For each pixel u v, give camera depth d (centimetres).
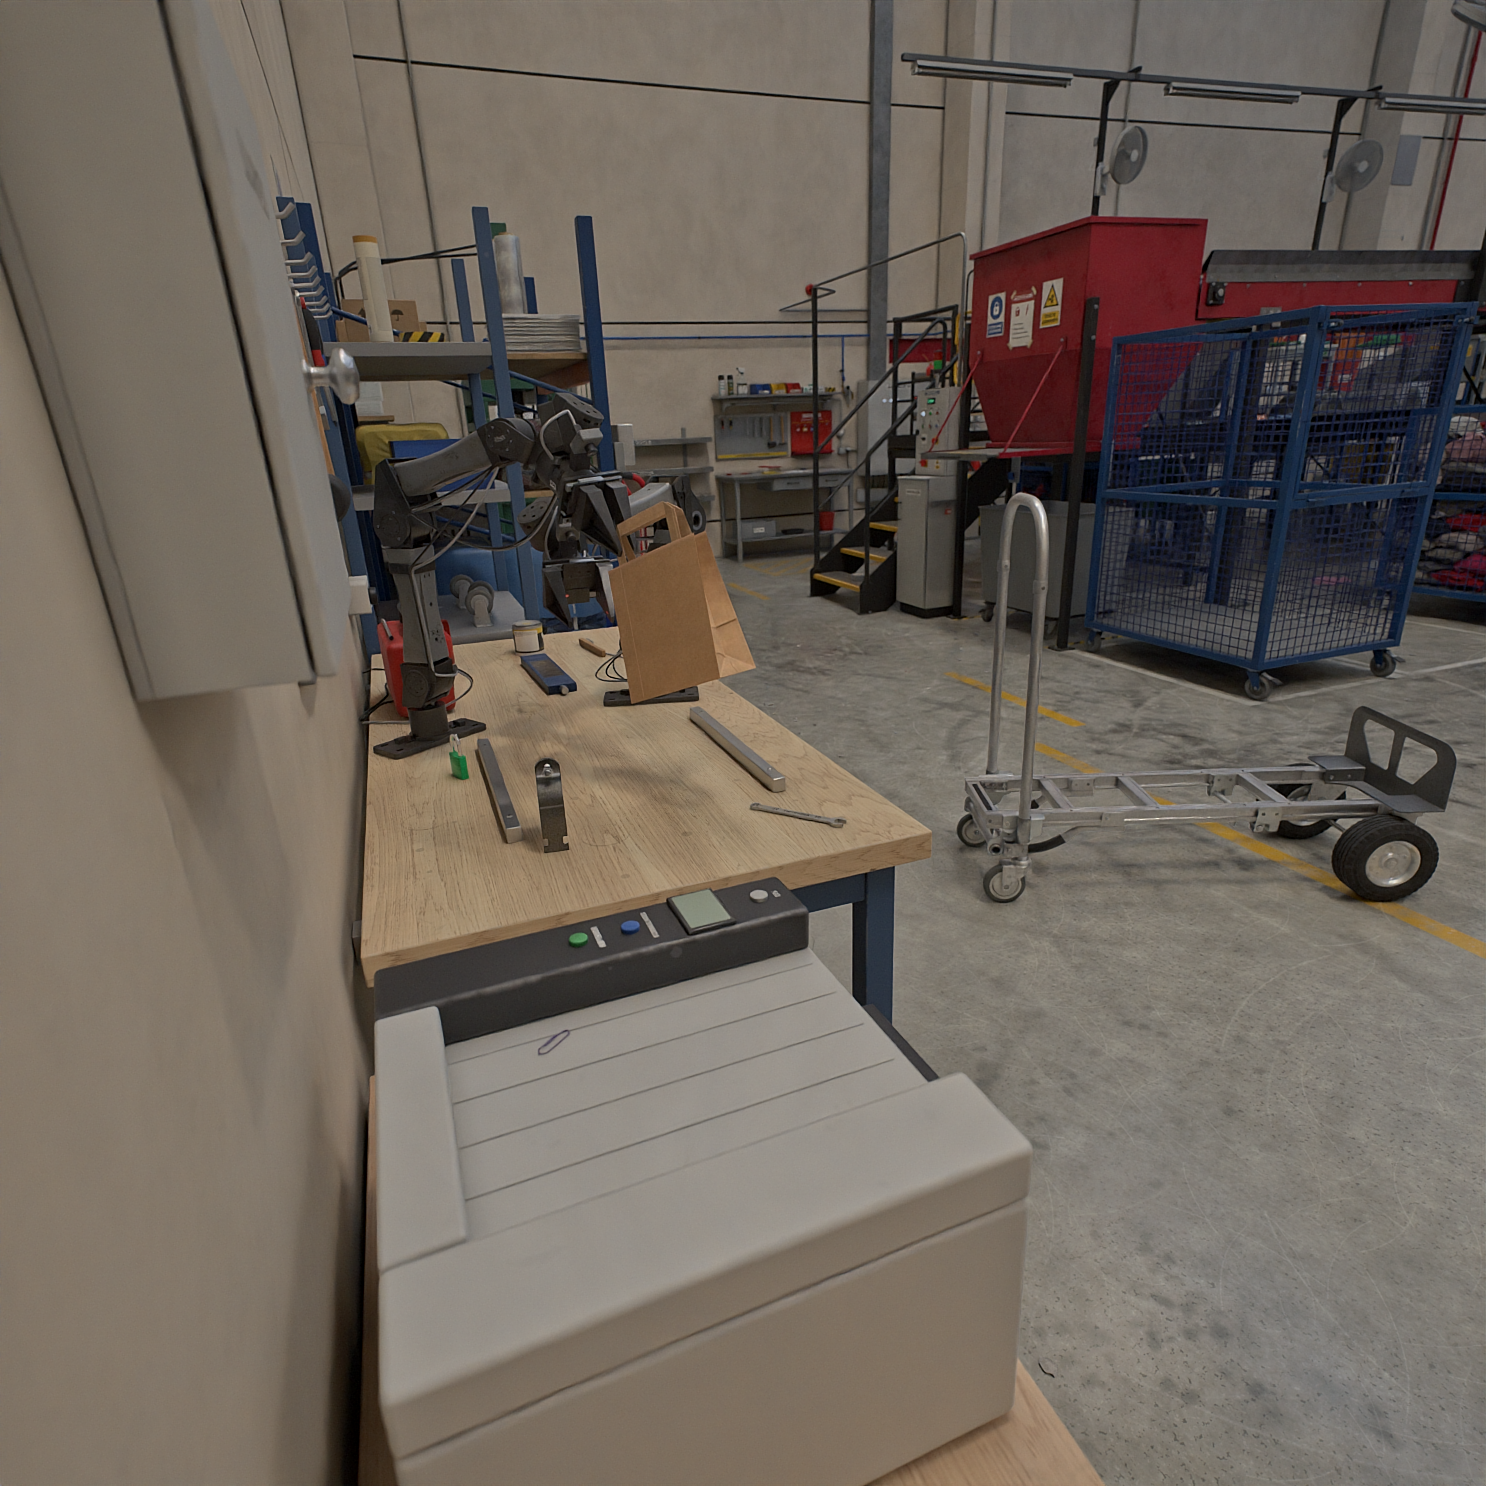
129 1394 30.2
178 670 42.0
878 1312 51.3
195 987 43.7
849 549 751.7
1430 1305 149.1
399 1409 40.5
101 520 39.3
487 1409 42.5
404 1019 65.9
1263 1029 213.8
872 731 427.4
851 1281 49.6
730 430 971.8
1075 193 1034.0
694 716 162.9
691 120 869.8
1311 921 256.8
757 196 911.7
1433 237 1232.1
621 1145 58.7
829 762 141.5
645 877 107.8
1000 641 283.1
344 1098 82.6
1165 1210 167.2
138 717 42.1
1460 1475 126.5
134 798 39.6
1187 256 511.0
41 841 30.0
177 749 47.5
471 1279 45.5
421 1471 42.1
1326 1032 212.1
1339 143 1140.3
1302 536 961.9
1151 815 267.9
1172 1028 215.1
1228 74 1057.5
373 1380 64.1
